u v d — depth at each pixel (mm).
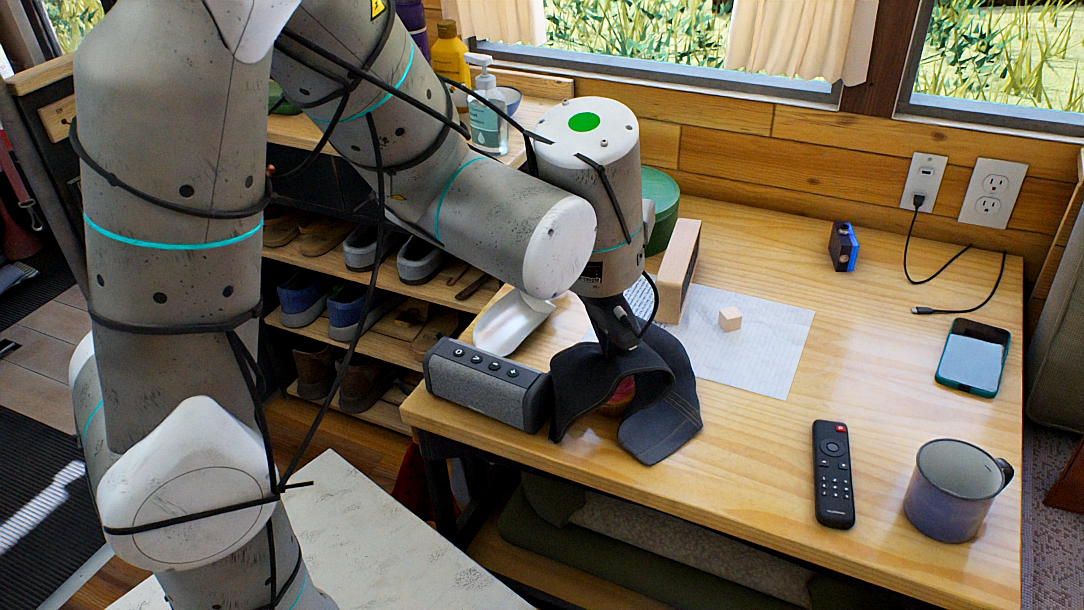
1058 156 1182
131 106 421
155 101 420
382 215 636
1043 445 1156
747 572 1205
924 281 1240
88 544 1653
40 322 2280
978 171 1239
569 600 1271
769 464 966
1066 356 1098
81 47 431
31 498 1759
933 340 1132
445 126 662
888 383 1067
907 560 852
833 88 1289
